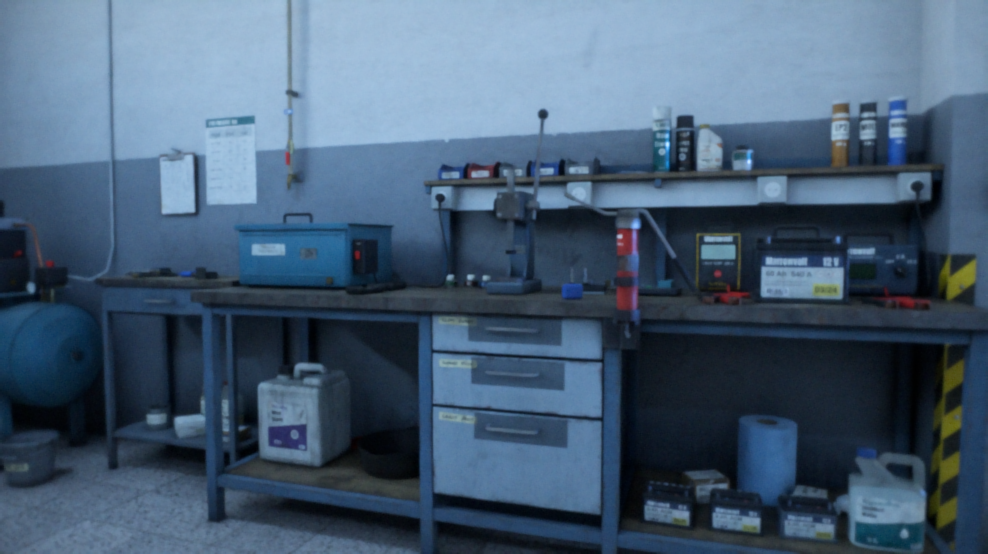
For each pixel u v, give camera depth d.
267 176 3.008
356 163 2.852
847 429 2.266
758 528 1.859
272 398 2.476
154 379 3.293
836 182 2.065
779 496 1.919
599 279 2.528
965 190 1.865
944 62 1.932
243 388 3.111
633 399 2.443
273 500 2.574
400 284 2.381
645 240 2.464
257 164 3.024
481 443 2.000
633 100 2.454
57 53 3.415
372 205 2.836
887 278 1.991
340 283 2.322
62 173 3.441
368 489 2.234
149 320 3.285
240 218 3.069
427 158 2.741
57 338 2.906
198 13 3.097
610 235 2.506
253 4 2.991
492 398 1.981
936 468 1.942
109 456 2.905
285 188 2.979
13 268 3.100
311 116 2.916
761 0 2.291
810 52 2.248
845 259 1.750
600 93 2.493
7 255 3.079
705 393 2.419
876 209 2.205
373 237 2.485
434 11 2.699
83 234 3.410
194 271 2.944
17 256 3.119
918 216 1.936
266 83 2.987
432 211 2.745
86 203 3.392
